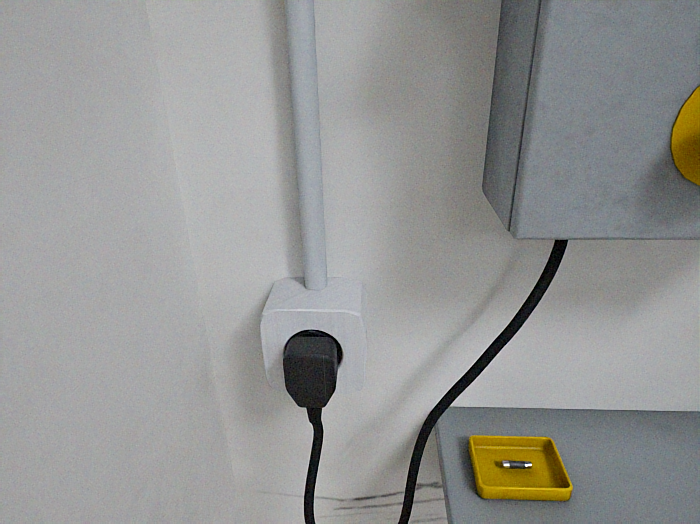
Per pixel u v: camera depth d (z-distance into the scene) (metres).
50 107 0.194
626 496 0.316
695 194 0.223
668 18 0.192
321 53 0.280
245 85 0.290
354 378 0.330
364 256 0.337
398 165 0.307
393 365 0.379
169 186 0.306
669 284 0.335
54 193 0.196
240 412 0.410
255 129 0.302
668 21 0.193
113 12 0.240
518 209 0.232
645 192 0.224
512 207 0.243
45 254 0.191
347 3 0.268
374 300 0.353
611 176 0.221
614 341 0.358
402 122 0.295
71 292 0.208
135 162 0.262
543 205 0.229
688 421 0.373
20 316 0.178
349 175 0.312
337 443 0.420
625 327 0.352
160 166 0.293
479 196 0.314
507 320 0.355
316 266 0.321
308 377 0.302
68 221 0.205
